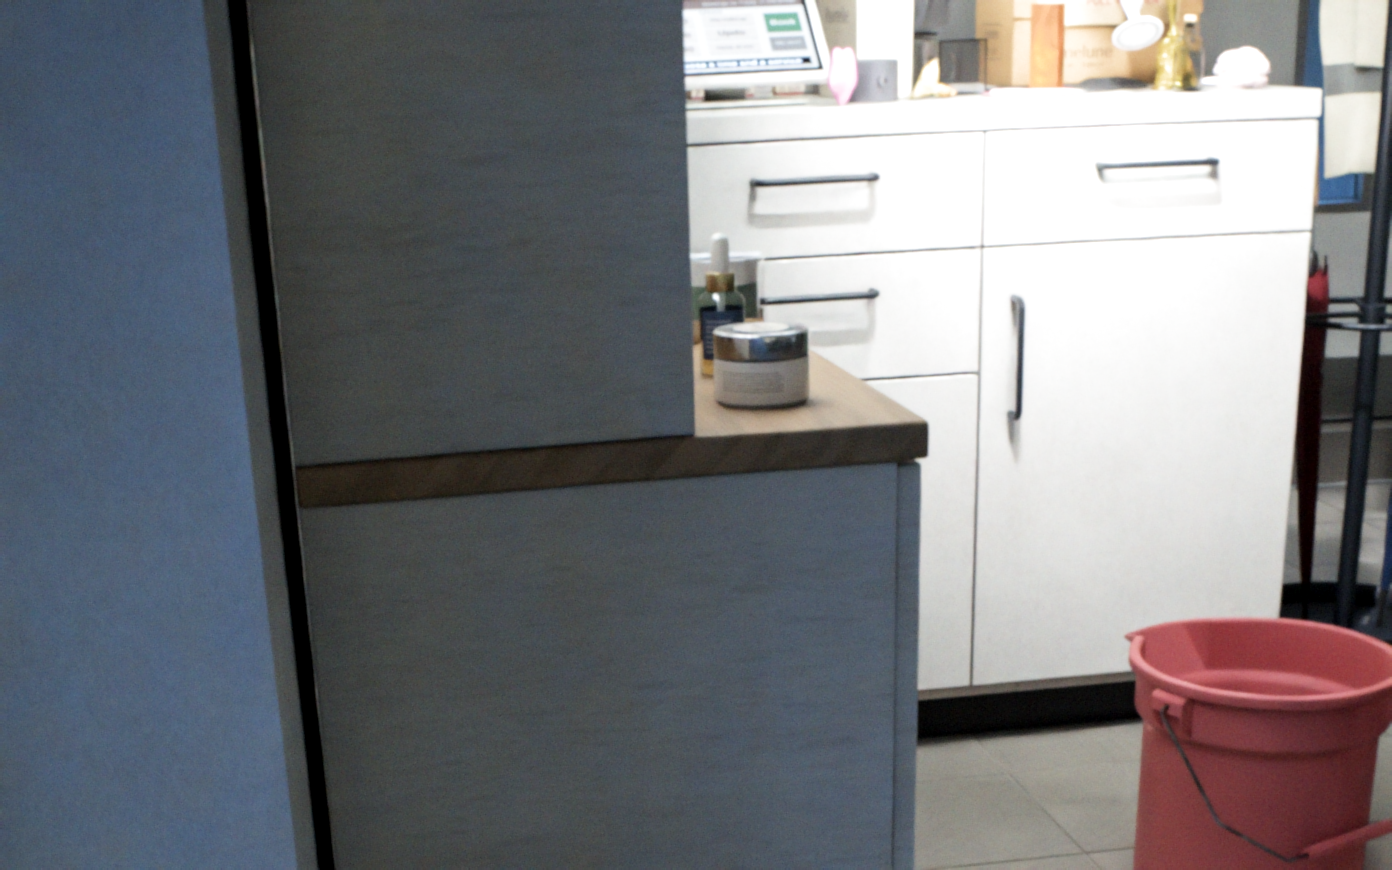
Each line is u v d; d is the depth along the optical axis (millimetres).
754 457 1237
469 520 1230
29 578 807
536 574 1250
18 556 802
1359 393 3123
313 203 1141
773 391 1294
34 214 751
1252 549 2877
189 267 767
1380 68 2986
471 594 1249
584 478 1226
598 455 1222
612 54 1132
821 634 1294
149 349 778
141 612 819
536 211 1162
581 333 1194
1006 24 2910
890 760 1338
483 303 1179
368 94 1122
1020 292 2676
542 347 1194
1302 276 2723
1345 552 3229
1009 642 2879
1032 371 2723
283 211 1140
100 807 850
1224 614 2912
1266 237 2694
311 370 1179
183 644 827
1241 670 2503
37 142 741
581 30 1125
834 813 1347
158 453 794
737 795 1331
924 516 2784
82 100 737
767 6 2691
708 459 1233
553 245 1171
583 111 1143
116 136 744
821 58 2642
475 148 1142
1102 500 2813
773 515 1257
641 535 1250
